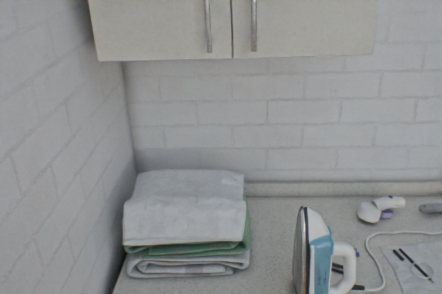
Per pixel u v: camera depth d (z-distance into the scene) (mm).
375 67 1239
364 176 1398
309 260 918
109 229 1143
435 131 1318
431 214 1309
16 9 699
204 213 1042
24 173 720
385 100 1281
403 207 1347
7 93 672
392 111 1296
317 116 1313
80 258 949
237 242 1076
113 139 1185
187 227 1046
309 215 908
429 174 1384
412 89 1263
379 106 1291
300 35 890
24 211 717
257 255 1172
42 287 774
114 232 1184
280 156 1380
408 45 1208
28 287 725
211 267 1103
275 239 1229
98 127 1071
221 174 1168
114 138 1193
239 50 909
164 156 1399
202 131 1353
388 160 1368
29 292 728
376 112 1299
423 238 1211
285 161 1387
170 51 916
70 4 913
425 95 1269
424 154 1353
